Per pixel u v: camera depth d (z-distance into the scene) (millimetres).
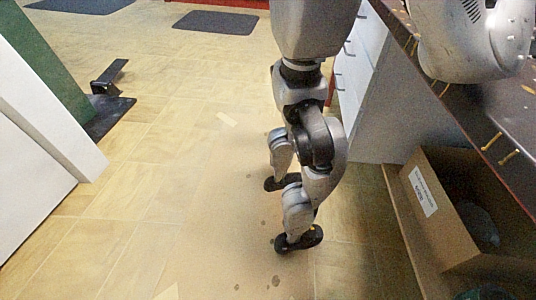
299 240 817
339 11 315
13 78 690
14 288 739
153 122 1288
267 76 1732
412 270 824
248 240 852
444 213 639
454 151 781
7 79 677
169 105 1407
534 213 184
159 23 2374
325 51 386
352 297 754
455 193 837
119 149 1134
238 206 948
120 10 2587
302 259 818
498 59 188
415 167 781
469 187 862
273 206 958
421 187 742
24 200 797
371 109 747
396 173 891
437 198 668
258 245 842
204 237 851
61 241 832
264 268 790
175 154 1131
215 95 1515
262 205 958
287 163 880
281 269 791
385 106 735
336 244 866
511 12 196
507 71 193
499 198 762
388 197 1028
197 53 1936
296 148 447
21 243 827
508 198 735
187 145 1179
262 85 1638
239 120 1343
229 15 2672
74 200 938
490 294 539
